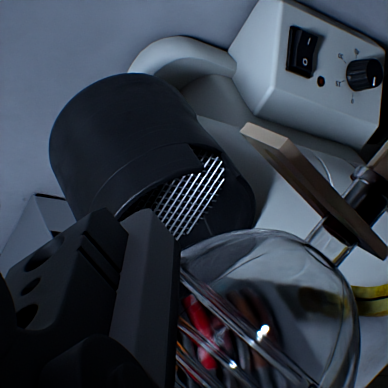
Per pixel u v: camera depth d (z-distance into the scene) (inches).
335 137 18.24
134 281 3.26
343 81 17.78
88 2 15.37
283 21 16.40
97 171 12.53
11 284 3.44
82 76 16.53
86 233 3.38
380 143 21.19
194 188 14.05
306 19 16.92
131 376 2.37
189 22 16.83
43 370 2.36
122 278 3.38
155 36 16.68
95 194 12.40
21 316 3.05
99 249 3.41
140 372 2.44
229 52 17.48
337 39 17.65
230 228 14.08
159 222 3.86
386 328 32.19
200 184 13.94
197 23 16.95
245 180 12.72
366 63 17.43
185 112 13.52
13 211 18.28
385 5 19.21
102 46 16.23
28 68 15.78
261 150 3.95
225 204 14.25
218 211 14.44
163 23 16.54
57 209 18.11
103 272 3.28
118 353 2.51
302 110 17.06
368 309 25.55
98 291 3.12
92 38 15.99
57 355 2.55
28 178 17.79
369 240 4.00
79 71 16.40
